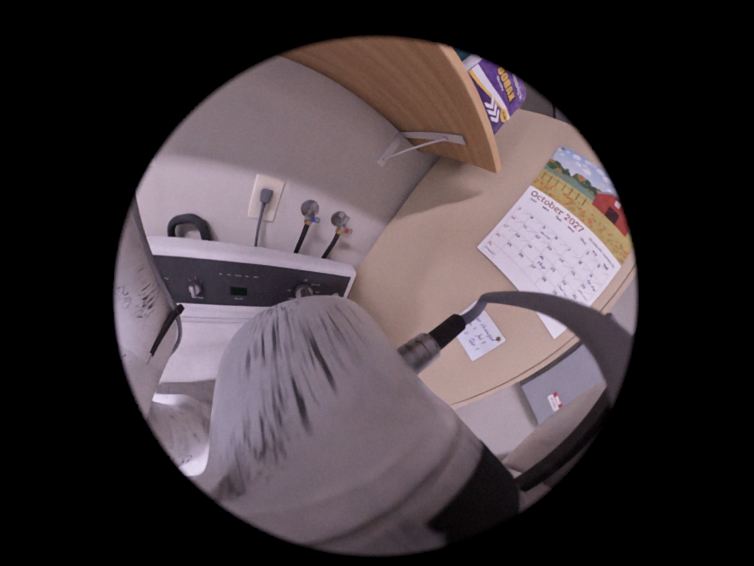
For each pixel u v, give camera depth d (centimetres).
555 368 31.2
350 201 39.1
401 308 44.0
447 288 33.7
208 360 17.8
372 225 49.8
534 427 33.2
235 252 24.7
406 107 14.2
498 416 50.9
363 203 41.4
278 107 11.4
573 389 21.6
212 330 21.8
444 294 34.2
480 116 8.2
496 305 24.9
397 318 44.9
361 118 20.2
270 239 36.4
